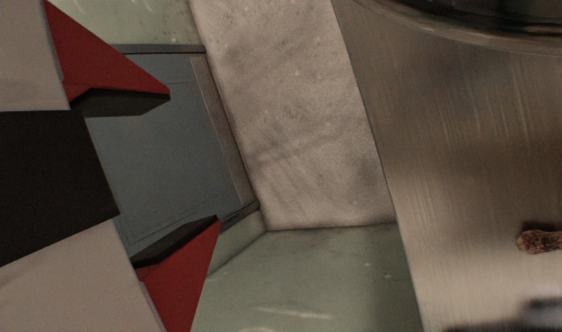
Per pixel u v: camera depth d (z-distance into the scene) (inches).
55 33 2.20
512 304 8.87
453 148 8.79
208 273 52.55
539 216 7.79
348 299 32.53
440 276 10.19
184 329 2.57
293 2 46.68
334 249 46.08
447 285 10.12
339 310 31.17
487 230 8.82
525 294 8.54
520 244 7.95
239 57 56.50
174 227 48.70
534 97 7.10
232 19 54.75
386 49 9.08
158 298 2.42
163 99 3.48
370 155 46.98
